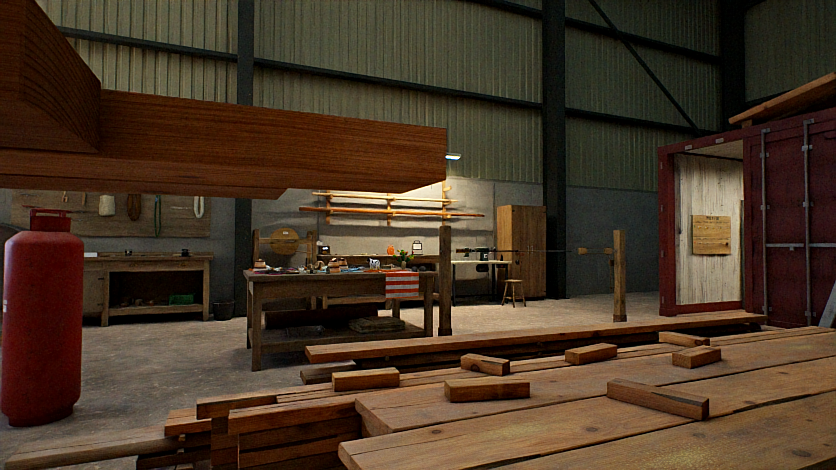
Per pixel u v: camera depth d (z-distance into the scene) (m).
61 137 0.320
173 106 0.416
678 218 6.984
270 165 0.447
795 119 5.230
